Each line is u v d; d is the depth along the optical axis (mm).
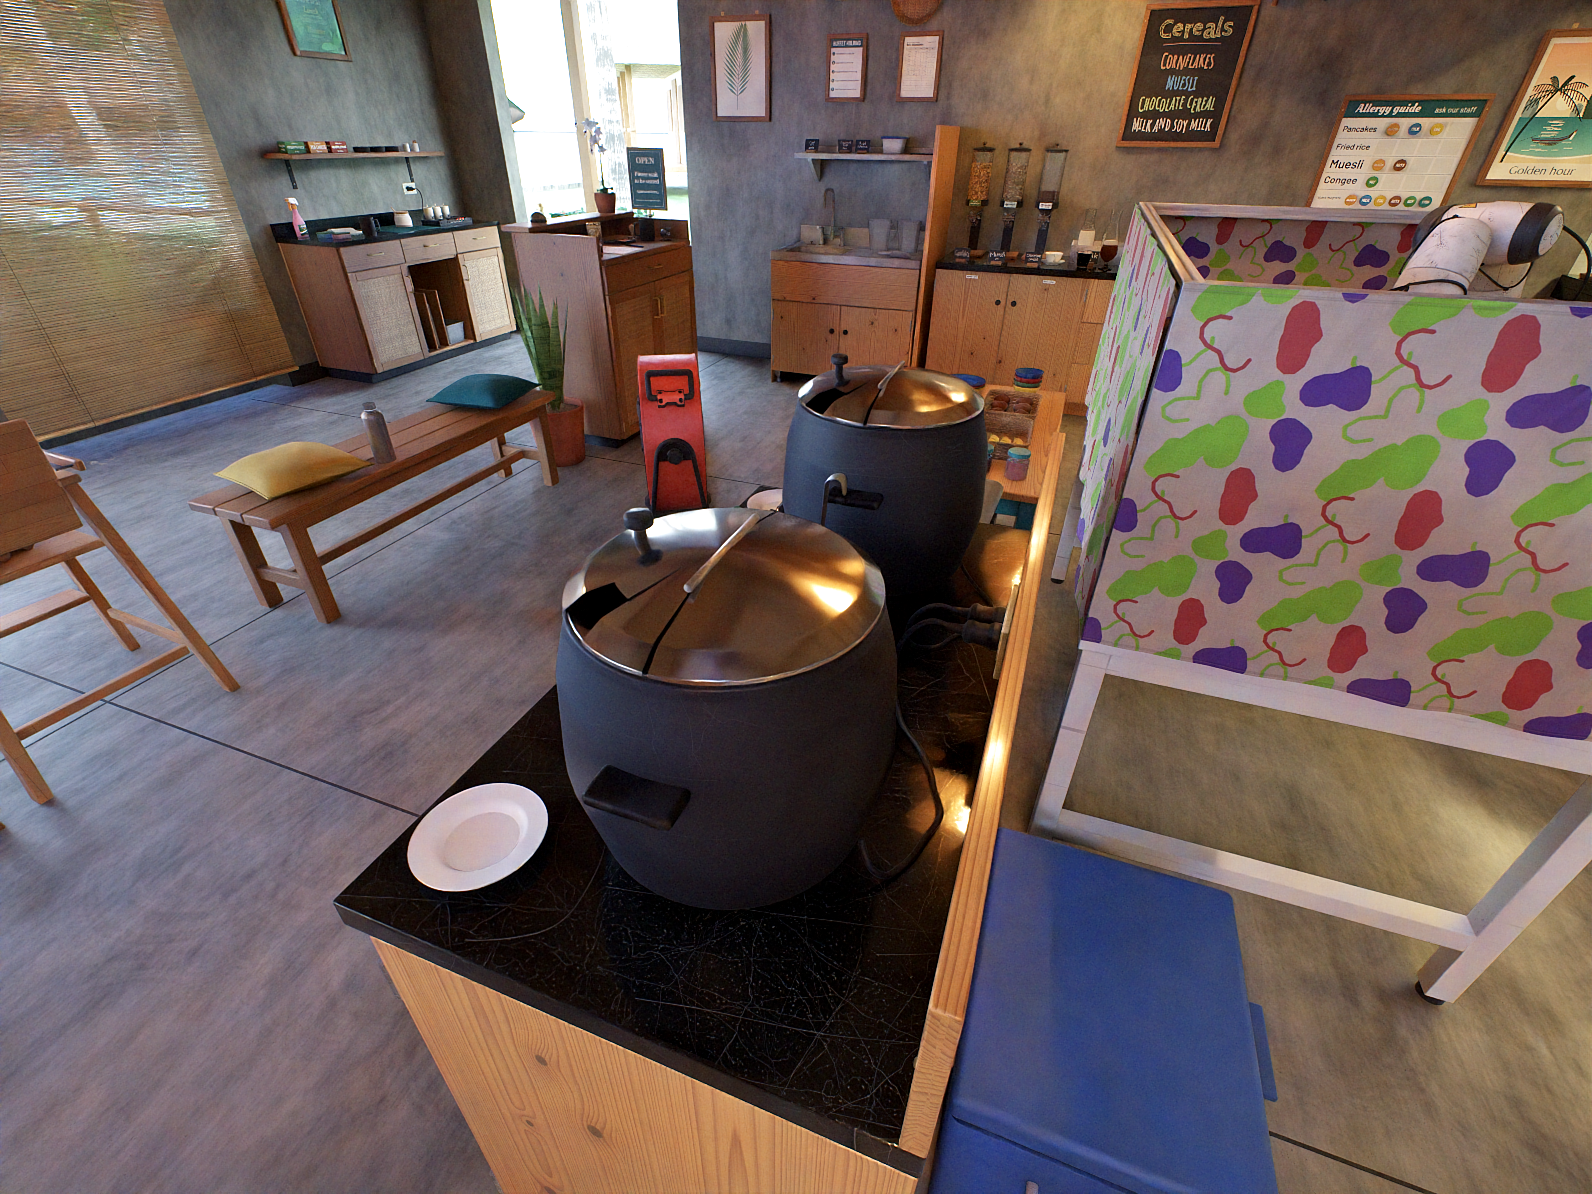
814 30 4534
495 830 783
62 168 3638
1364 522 1073
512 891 729
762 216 5213
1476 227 1345
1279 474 1074
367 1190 1222
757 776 563
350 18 4856
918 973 661
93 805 1907
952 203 4743
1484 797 1977
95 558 2991
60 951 1571
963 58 4338
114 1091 1345
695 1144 698
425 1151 1269
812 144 4711
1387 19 3654
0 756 2052
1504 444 961
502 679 2358
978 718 952
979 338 4549
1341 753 2112
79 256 3765
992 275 4342
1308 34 3778
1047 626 2644
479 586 2837
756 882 638
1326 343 973
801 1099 575
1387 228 2067
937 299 4521
